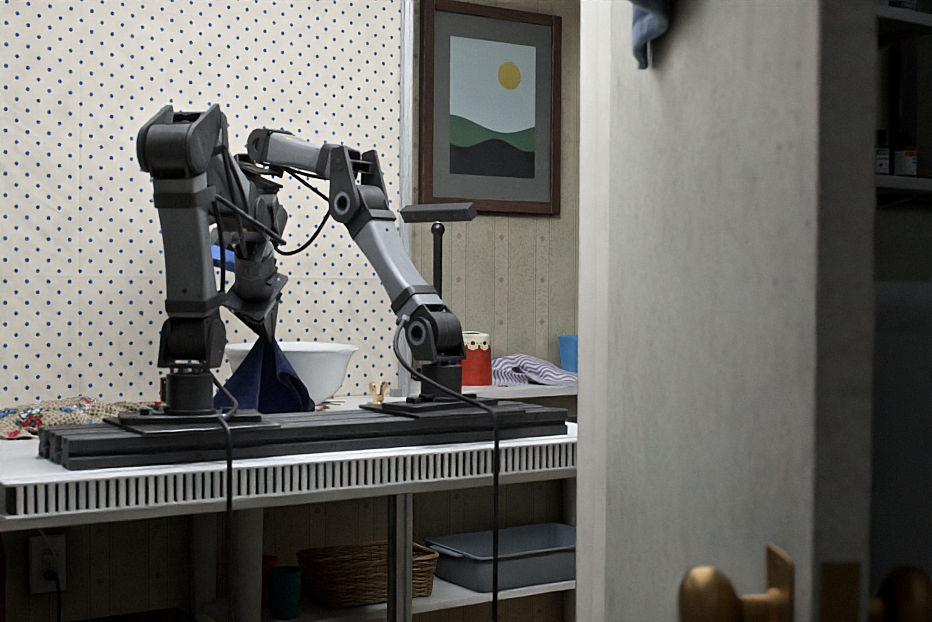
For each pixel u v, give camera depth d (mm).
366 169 2075
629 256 1442
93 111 2262
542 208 3268
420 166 3084
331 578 2687
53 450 1625
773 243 814
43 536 2526
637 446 1373
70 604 2658
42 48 2209
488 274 3213
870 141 719
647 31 1201
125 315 2303
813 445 723
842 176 719
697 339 1055
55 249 2231
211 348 1705
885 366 943
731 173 934
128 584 2726
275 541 2912
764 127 838
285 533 2925
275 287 2028
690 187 1089
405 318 1943
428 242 3115
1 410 2044
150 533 2750
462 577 2904
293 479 1683
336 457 1732
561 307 3340
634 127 1410
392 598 2597
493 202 3186
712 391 995
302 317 2498
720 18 972
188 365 1706
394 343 1860
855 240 720
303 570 2790
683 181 1121
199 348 1709
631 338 1423
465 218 2390
